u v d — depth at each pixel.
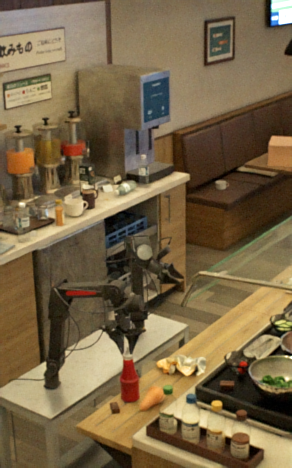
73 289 2.930
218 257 6.348
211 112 6.881
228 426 2.723
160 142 6.297
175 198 5.371
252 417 2.743
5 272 4.097
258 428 2.707
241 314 3.667
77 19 5.183
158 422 2.720
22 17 4.761
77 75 5.290
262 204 6.925
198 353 3.322
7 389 3.142
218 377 2.950
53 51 5.036
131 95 5.025
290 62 8.027
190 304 5.522
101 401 4.354
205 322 5.253
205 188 6.671
